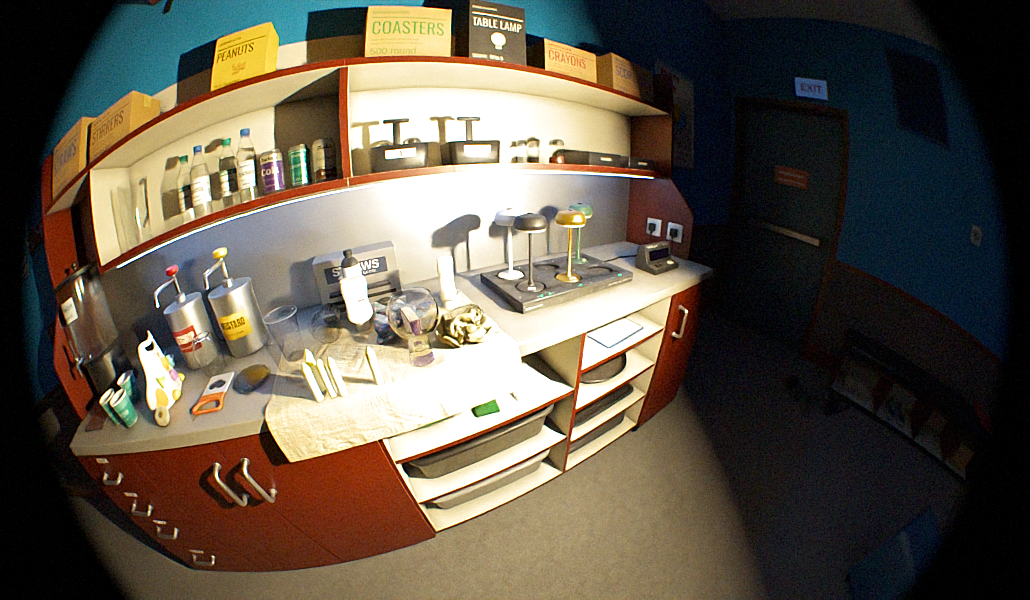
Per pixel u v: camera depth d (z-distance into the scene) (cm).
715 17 137.4
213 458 33.6
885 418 76.5
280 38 46.5
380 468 59.0
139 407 26.2
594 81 87.5
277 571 53.4
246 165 48.9
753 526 72.7
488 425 76.6
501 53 70.3
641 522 92.1
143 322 43.9
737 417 136.1
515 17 66.1
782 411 129.7
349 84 61.1
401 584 67.3
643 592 62.2
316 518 53.1
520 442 97.4
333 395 48.0
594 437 123.3
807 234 164.2
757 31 120.9
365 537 65.0
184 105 26.2
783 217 182.0
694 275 106.4
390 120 68.7
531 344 68.8
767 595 38.8
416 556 80.3
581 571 75.6
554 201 122.9
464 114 90.4
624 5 100.1
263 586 43.0
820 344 158.6
